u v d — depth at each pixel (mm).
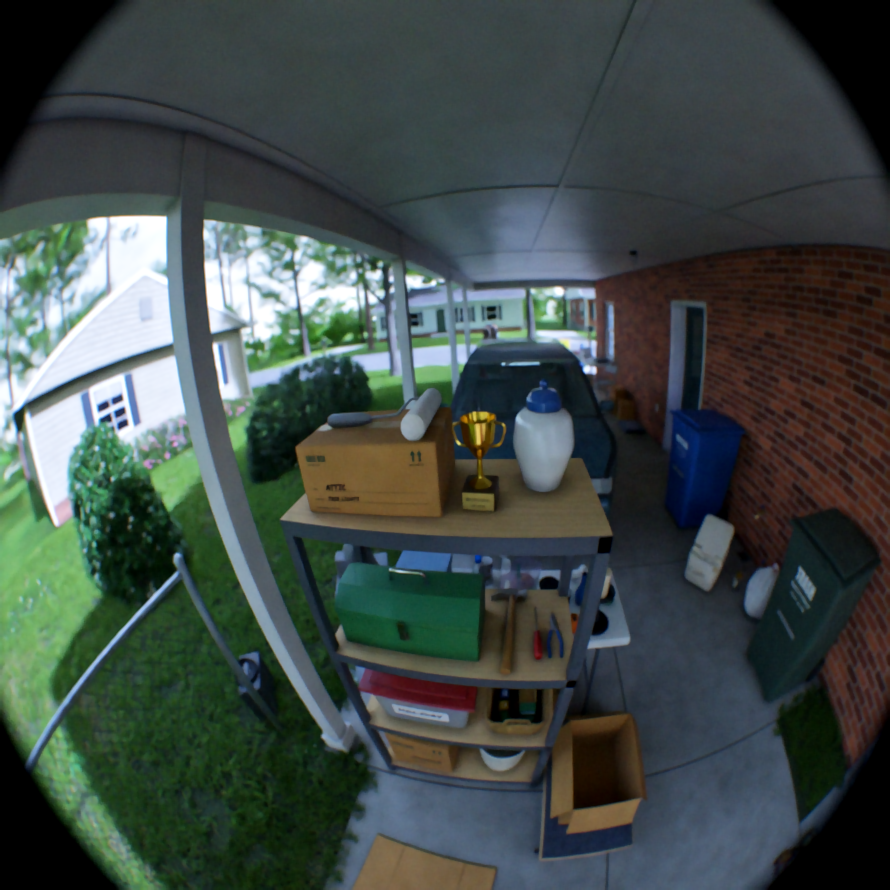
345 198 1535
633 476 3812
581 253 3827
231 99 464
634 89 543
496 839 887
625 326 5829
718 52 201
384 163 1199
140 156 362
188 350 701
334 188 1362
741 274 1990
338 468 727
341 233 1543
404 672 865
